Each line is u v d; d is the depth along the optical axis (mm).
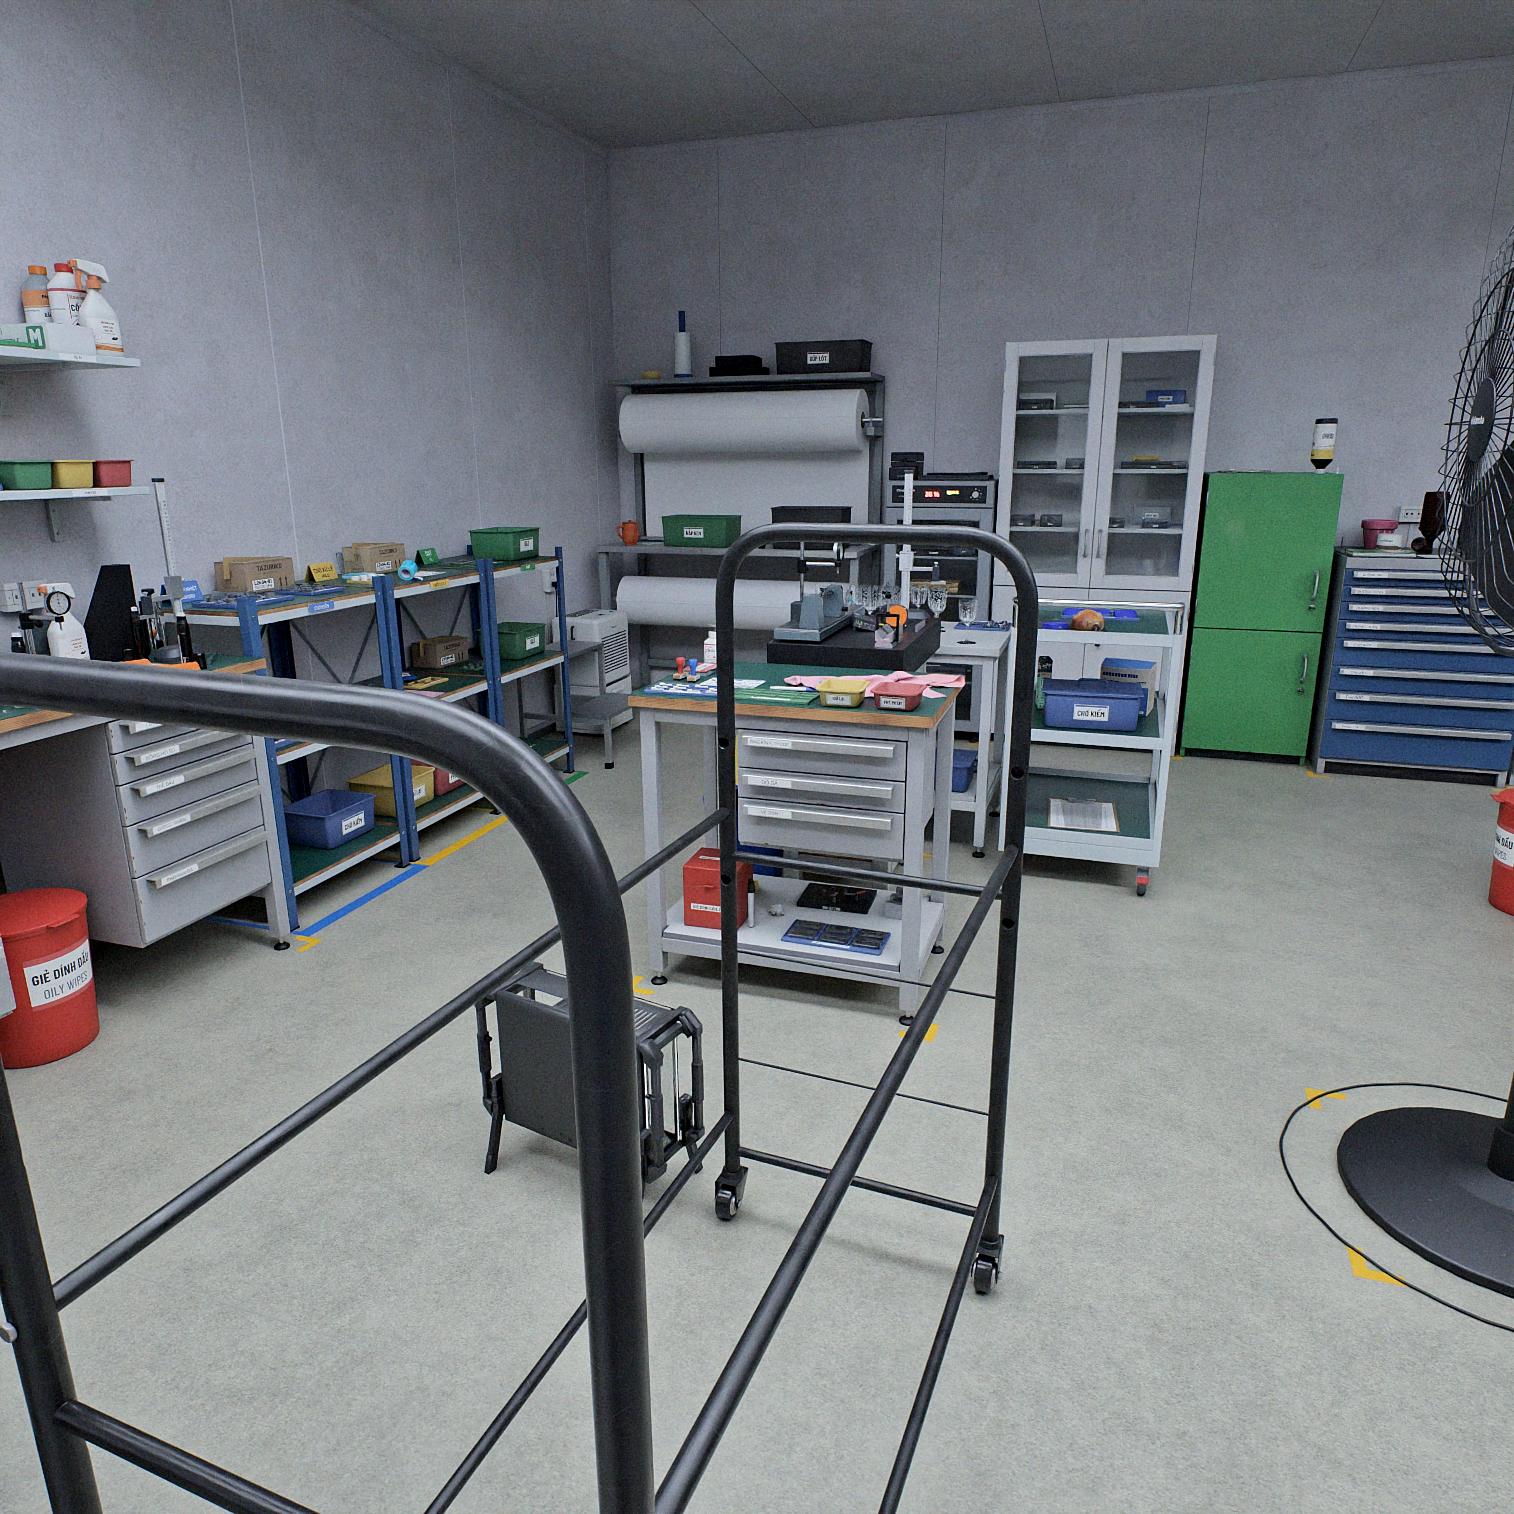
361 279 3927
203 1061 2527
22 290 2708
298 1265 1888
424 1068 2493
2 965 2301
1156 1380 1643
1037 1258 1893
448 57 4246
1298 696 4756
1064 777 4113
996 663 5150
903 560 3440
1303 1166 2133
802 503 5647
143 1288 1837
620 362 5847
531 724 5333
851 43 4132
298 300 3645
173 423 3214
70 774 2581
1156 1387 1631
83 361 2617
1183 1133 2238
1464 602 4363
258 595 3240
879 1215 2003
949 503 4969
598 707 4952
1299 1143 2203
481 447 4732
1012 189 5014
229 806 2861
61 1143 2228
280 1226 1984
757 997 2809
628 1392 523
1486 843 3877
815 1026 2665
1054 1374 1655
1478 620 1911
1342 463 4868
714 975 2930
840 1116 2303
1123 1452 1525
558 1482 1486
